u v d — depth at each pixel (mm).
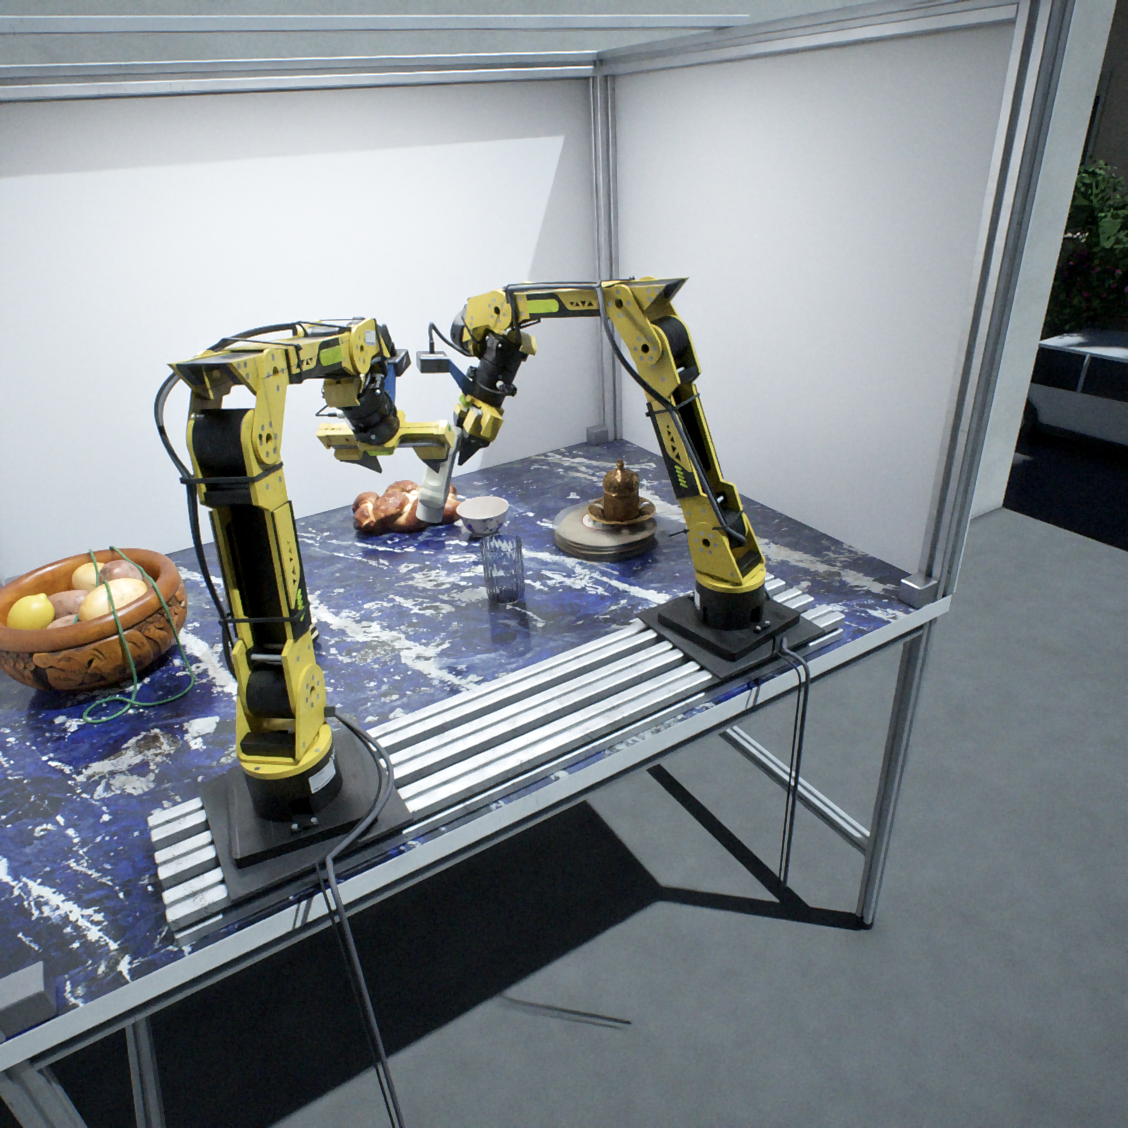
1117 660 2343
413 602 1325
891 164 1131
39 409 1335
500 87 1514
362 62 1345
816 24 1124
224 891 787
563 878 1783
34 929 809
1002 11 916
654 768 2065
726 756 2089
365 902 880
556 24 1117
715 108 1380
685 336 1013
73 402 1356
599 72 1553
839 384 1325
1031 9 892
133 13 1267
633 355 1014
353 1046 1482
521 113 1553
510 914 1709
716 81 1361
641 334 993
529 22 1097
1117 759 2000
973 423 1103
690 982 1553
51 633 1062
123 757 1029
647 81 1504
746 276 1433
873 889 1565
